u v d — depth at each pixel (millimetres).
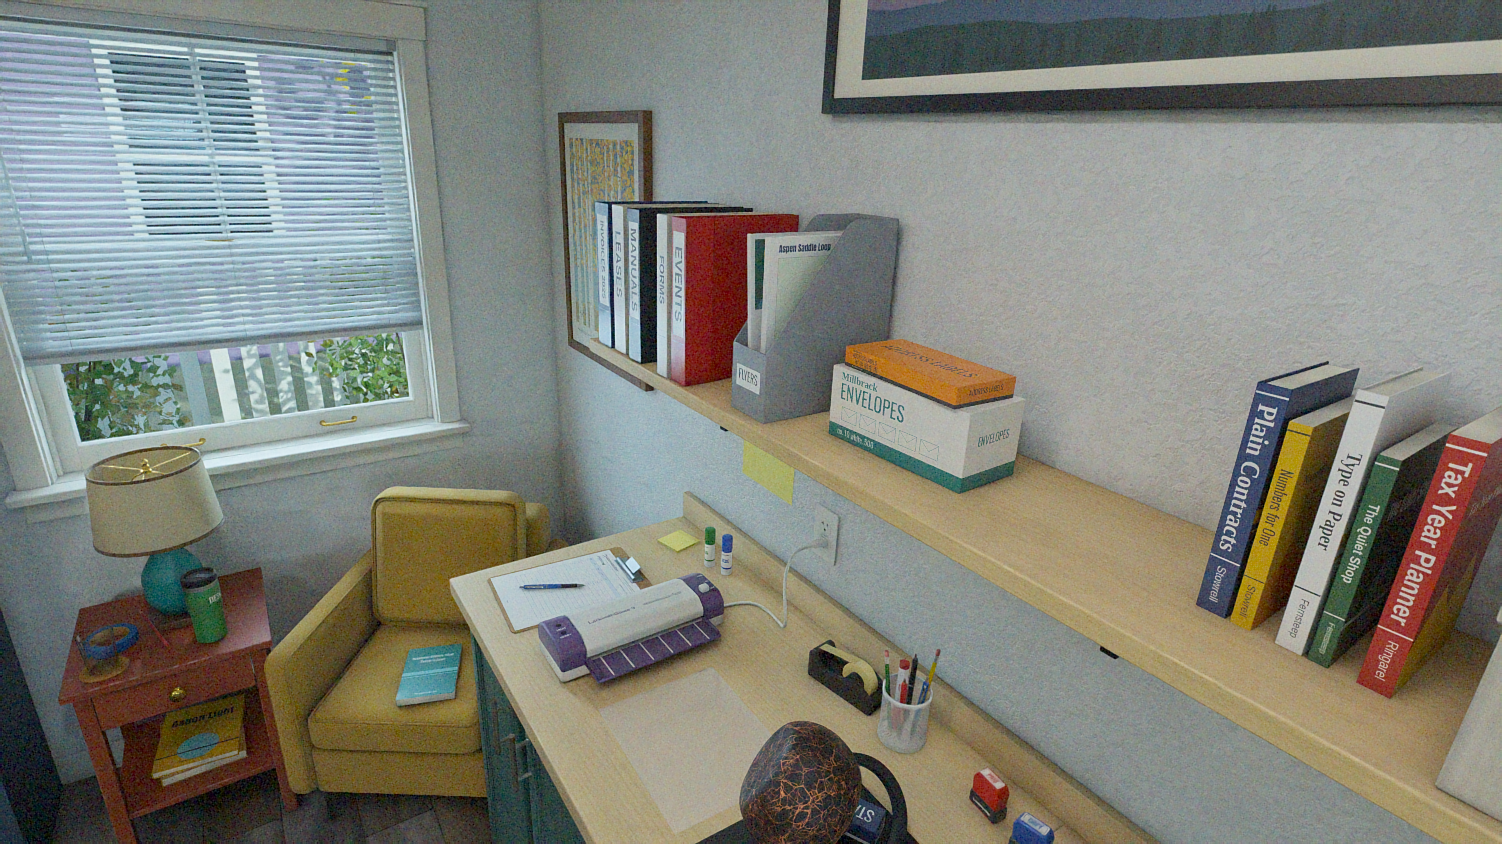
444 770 1979
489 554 2180
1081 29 909
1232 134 812
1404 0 667
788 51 1384
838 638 1517
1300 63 736
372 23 2058
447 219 2334
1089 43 904
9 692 1925
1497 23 622
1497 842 495
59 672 2107
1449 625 678
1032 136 1007
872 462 1048
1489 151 652
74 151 1817
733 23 1507
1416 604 595
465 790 2002
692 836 1077
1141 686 1005
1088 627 724
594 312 2276
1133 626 703
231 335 2113
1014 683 1184
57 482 1983
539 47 2338
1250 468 679
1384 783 543
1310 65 730
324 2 1985
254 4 1905
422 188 2253
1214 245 844
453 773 1983
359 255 2236
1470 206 667
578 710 1305
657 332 1384
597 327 2275
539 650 1453
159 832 2055
